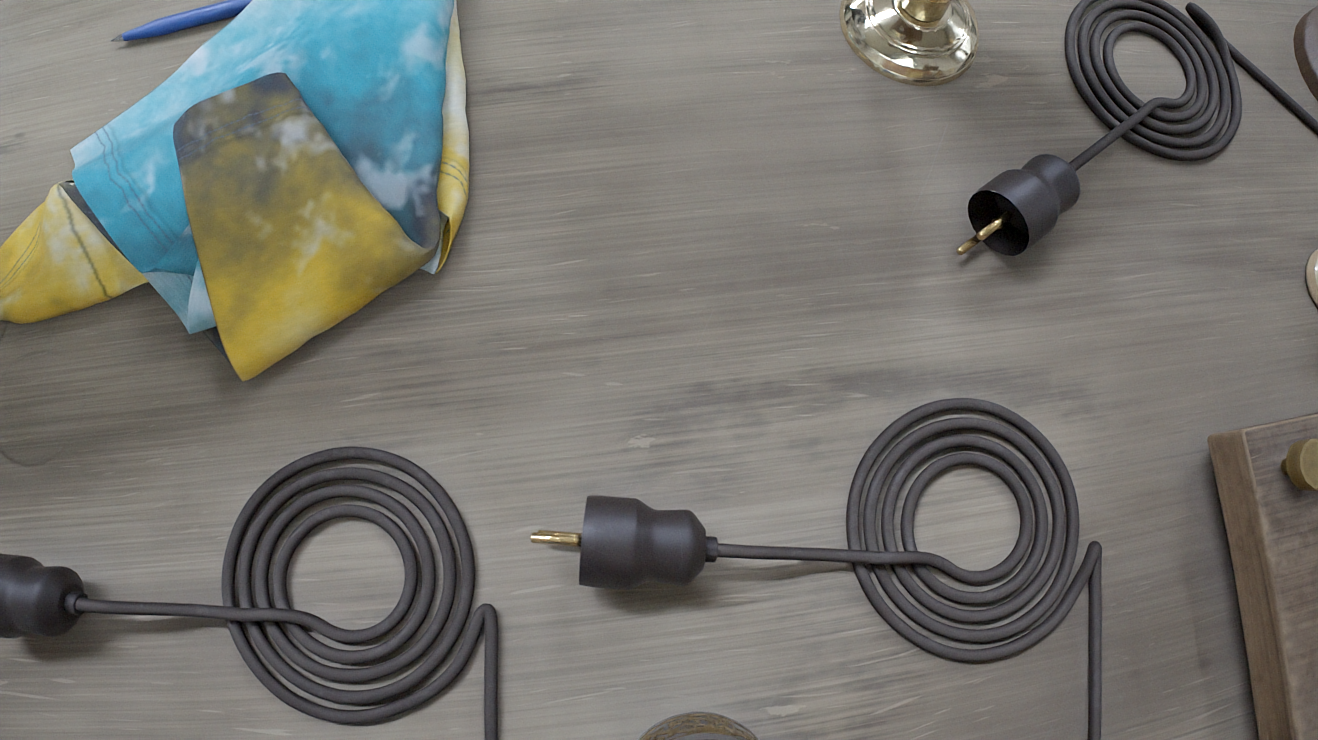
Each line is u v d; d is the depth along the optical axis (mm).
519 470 281
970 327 300
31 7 328
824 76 326
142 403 282
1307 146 331
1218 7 349
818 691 264
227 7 319
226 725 254
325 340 290
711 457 284
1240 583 260
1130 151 324
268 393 285
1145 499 284
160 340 288
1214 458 273
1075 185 284
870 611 272
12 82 317
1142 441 290
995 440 289
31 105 314
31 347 286
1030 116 325
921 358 296
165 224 281
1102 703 265
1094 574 272
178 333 289
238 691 257
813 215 309
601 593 271
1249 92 336
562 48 325
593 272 300
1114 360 298
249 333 274
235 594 266
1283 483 251
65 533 268
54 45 322
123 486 274
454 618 263
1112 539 280
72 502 271
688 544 245
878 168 316
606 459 283
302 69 291
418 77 289
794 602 272
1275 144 330
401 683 256
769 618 270
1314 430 257
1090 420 292
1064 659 269
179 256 275
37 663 255
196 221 277
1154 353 300
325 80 293
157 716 253
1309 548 245
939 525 280
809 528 279
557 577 272
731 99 321
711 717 256
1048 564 273
